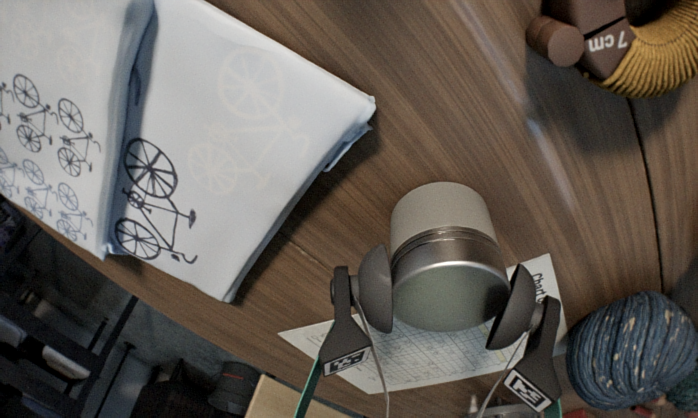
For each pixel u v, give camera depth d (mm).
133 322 2079
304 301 227
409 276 120
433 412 368
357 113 119
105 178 152
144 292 254
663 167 126
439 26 107
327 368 118
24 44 106
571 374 196
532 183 144
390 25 110
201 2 101
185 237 183
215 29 105
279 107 123
